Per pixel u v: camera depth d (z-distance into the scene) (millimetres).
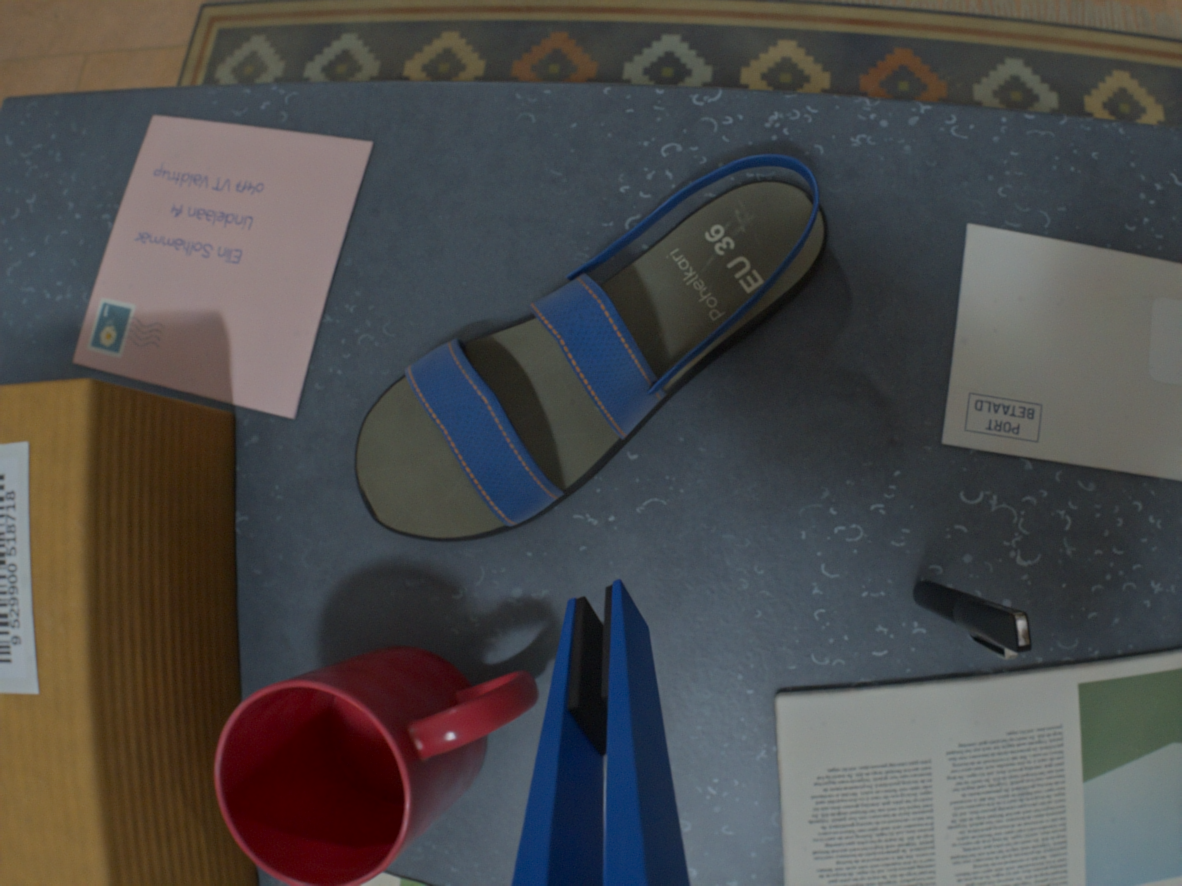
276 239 412
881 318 399
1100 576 372
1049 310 396
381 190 418
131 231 415
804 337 398
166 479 332
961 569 375
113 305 407
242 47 1311
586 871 107
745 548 379
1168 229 406
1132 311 395
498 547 381
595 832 116
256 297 405
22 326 408
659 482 385
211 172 421
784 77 1272
